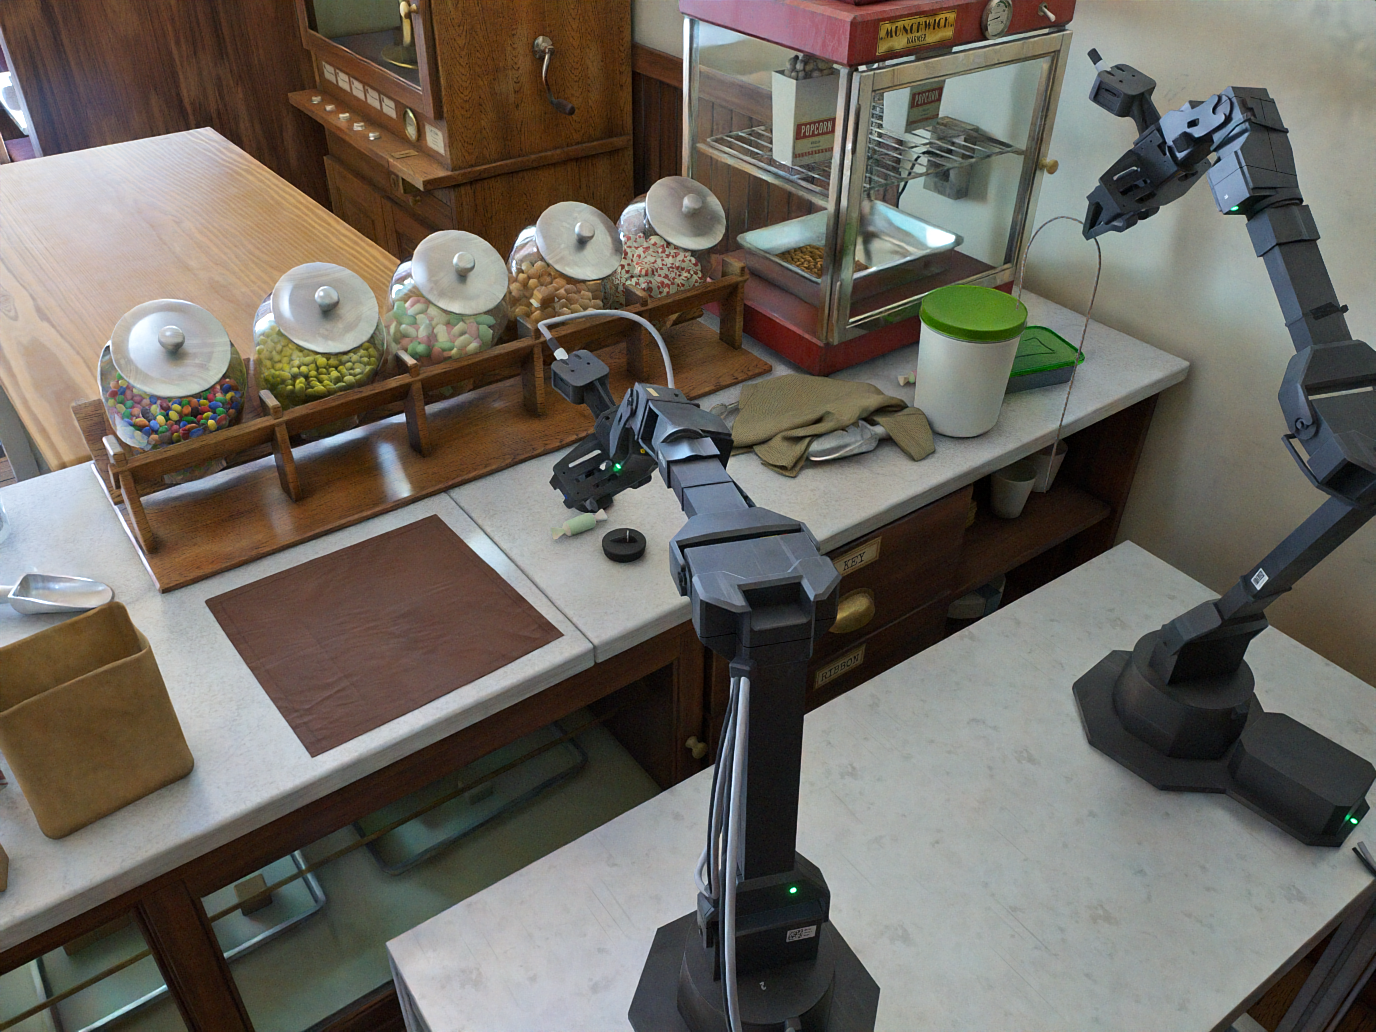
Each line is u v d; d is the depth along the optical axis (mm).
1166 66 1521
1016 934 1016
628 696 1510
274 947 1323
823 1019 893
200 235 1960
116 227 1985
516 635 1128
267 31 2784
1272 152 973
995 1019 949
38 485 1335
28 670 914
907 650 1555
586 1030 937
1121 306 1710
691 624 1223
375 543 1249
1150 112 1073
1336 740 1212
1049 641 1336
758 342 1657
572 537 1264
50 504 1304
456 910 1029
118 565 1214
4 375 1547
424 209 2554
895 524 1374
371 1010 1224
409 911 1365
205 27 2697
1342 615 1590
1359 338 1438
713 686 1308
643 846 1089
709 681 1310
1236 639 1149
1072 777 1166
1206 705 1140
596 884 1054
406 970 980
